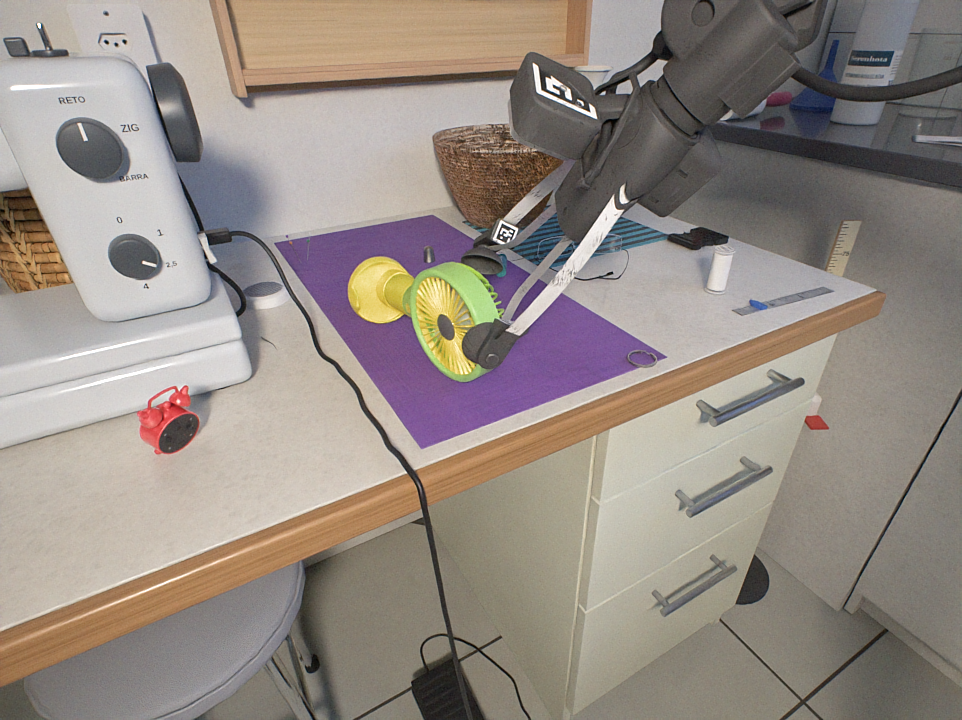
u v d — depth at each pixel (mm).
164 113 428
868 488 1019
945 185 785
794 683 1037
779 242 1031
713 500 701
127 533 374
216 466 430
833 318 638
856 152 850
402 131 916
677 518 758
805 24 299
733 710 998
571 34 964
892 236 863
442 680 996
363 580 1236
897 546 1003
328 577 1244
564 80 318
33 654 319
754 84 295
